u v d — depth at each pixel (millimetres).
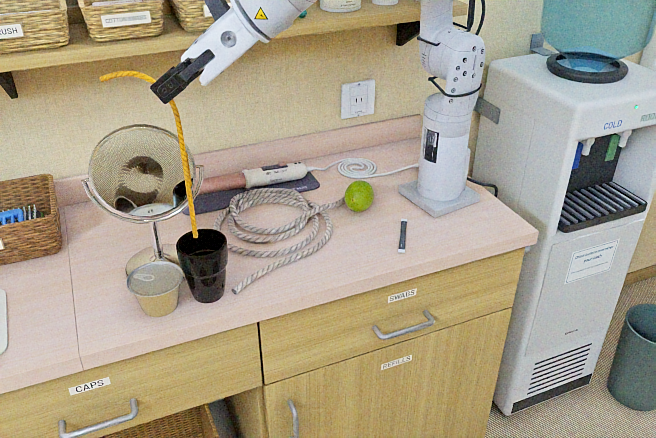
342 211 1232
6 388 874
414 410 1336
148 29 1006
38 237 1073
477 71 1102
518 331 1602
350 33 1323
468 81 1099
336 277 1053
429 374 1289
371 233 1166
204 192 1241
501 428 1746
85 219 1208
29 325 953
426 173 1215
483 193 1292
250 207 1245
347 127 1430
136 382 981
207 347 1003
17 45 940
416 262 1089
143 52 1007
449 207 1218
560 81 1347
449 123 1139
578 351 1726
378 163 1406
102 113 1200
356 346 1150
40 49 963
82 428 947
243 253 1101
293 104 1356
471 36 1065
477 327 1272
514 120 1431
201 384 1040
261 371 1114
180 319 964
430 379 1300
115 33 989
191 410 1566
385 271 1067
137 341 925
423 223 1195
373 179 1343
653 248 2239
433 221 1201
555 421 1766
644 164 1470
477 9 1419
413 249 1122
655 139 1425
